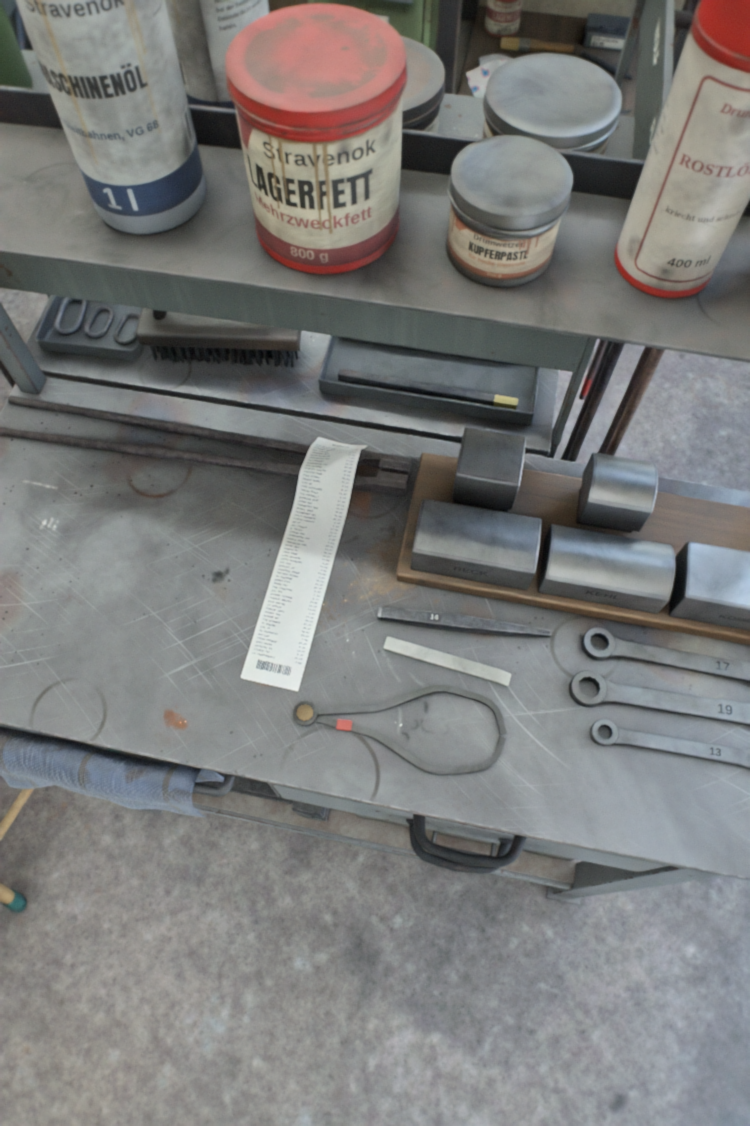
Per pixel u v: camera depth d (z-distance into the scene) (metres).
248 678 0.741
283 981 1.385
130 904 1.443
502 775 0.700
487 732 0.717
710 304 0.495
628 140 0.626
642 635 0.757
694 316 0.491
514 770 0.702
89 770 0.734
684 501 0.801
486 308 0.495
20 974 1.392
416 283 0.505
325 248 0.490
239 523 0.816
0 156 0.567
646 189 0.451
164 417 0.876
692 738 0.712
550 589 0.746
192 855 1.481
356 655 0.751
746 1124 1.277
